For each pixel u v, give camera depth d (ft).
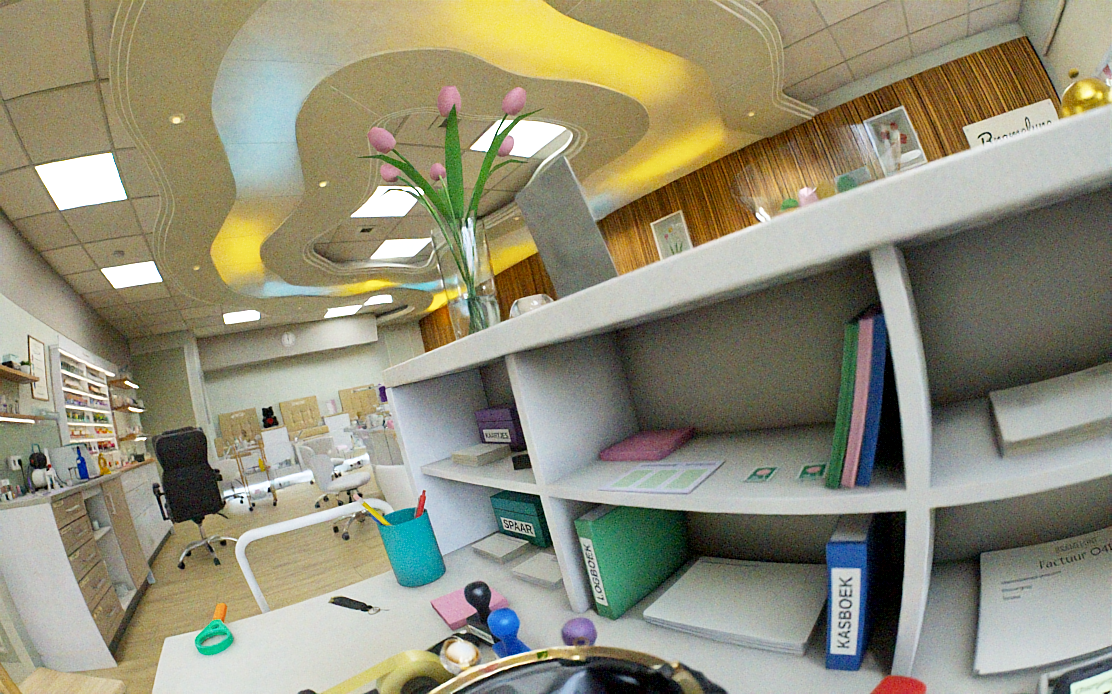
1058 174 0.286
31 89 1.997
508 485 1.504
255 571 7.507
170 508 7.469
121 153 4.609
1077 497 0.483
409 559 1.742
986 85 5.835
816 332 1.125
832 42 6.994
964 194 0.421
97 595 3.277
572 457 1.436
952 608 0.627
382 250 15.039
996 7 4.237
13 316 3.864
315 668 1.066
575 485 1.265
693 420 1.488
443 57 5.515
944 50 6.480
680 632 1.065
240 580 6.944
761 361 1.271
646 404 1.639
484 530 2.279
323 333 23.325
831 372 1.102
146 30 2.545
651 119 9.165
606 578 1.236
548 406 1.416
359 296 18.406
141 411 12.745
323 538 9.765
